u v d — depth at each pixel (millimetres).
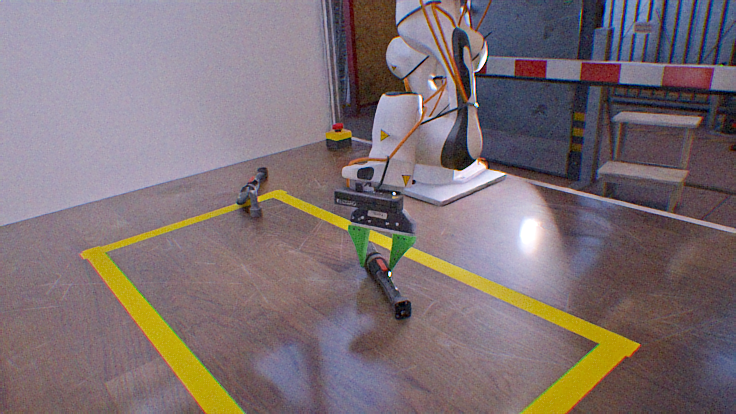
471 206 1258
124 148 1495
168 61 1514
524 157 3583
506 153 3688
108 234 1245
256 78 1712
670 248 997
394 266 1003
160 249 1146
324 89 1902
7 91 1280
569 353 732
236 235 1190
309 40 1807
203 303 923
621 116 2828
